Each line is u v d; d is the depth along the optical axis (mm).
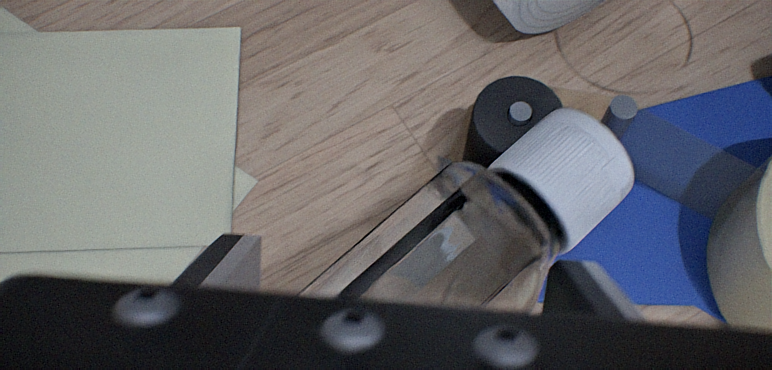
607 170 155
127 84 344
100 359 68
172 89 344
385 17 361
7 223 318
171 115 339
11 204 321
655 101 345
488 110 277
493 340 74
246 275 135
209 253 132
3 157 330
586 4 353
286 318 78
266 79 348
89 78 345
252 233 319
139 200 323
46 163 329
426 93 346
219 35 355
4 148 331
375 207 324
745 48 357
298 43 355
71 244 315
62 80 345
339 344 73
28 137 334
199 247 316
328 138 336
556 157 153
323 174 330
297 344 73
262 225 320
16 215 319
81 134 334
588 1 352
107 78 346
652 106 342
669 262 313
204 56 351
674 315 307
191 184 326
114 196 323
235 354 70
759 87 346
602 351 76
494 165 159
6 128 335
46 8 361
